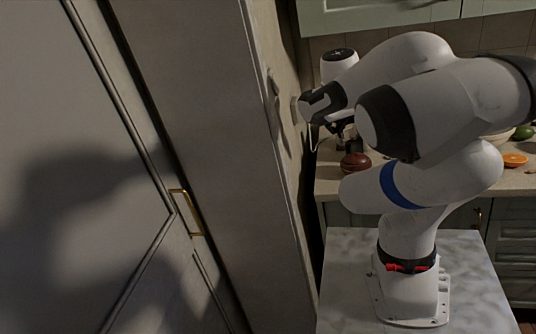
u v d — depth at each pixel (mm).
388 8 1142
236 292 1434
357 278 966
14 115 606
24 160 616
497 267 1421
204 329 1230
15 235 591
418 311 825
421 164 494
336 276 980
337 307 899
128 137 902
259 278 1359
